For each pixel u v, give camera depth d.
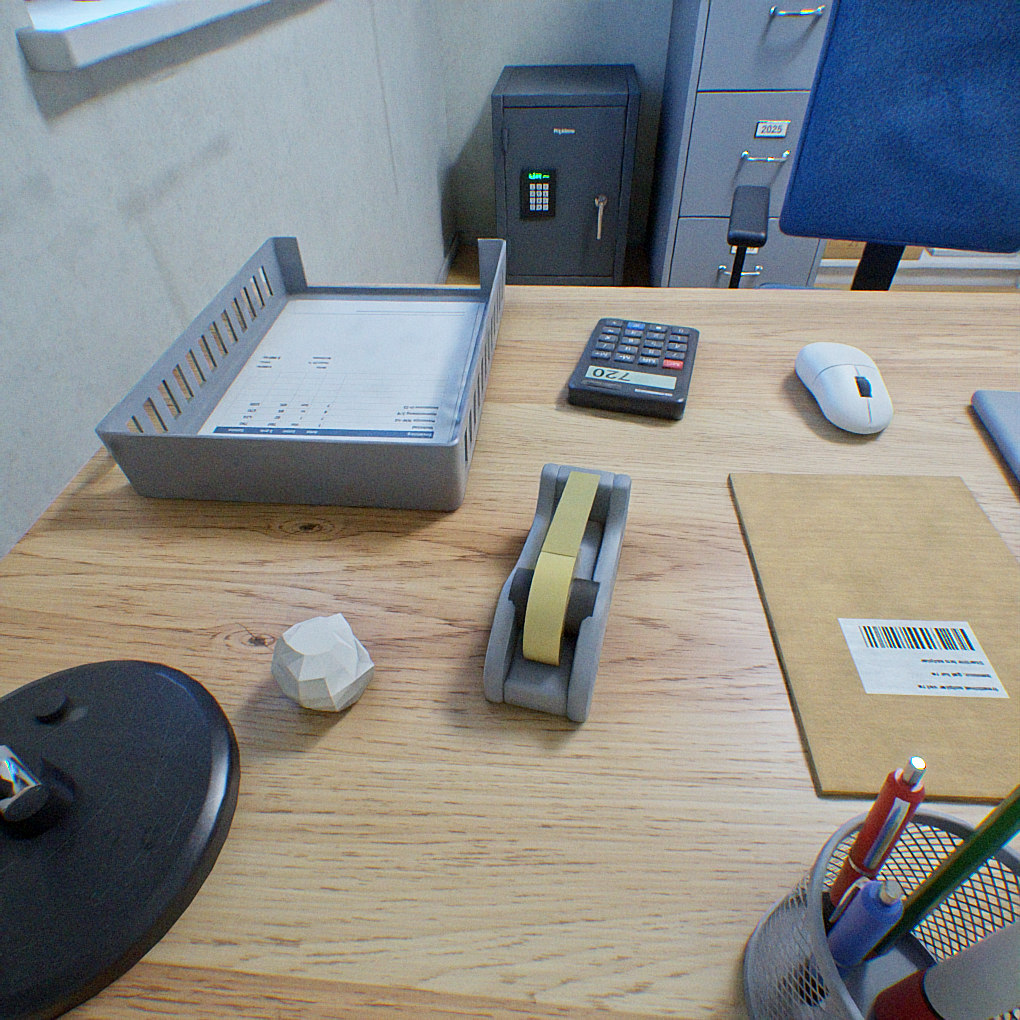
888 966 0.266
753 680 0.365
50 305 0.607
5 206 0.555
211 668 0.380
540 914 0.285
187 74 0.802
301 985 0.268
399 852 0.305
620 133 1.954
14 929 0.269
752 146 1.769
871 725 0.340
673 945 0.275
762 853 0.300
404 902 0.290
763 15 1.573
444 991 0.266
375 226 1.580
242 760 0.339
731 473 0.487
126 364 0.715
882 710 0.346
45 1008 0.255
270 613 0.408
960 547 0.428
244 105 0.941
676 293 0.712
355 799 0.323
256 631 0.399
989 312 0.664
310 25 1.156
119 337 0.702
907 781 0.187
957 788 0.315
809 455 0.507
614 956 0.273
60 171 0.612
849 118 1.125
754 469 0.496
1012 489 0.473
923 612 0.391
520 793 0.323
